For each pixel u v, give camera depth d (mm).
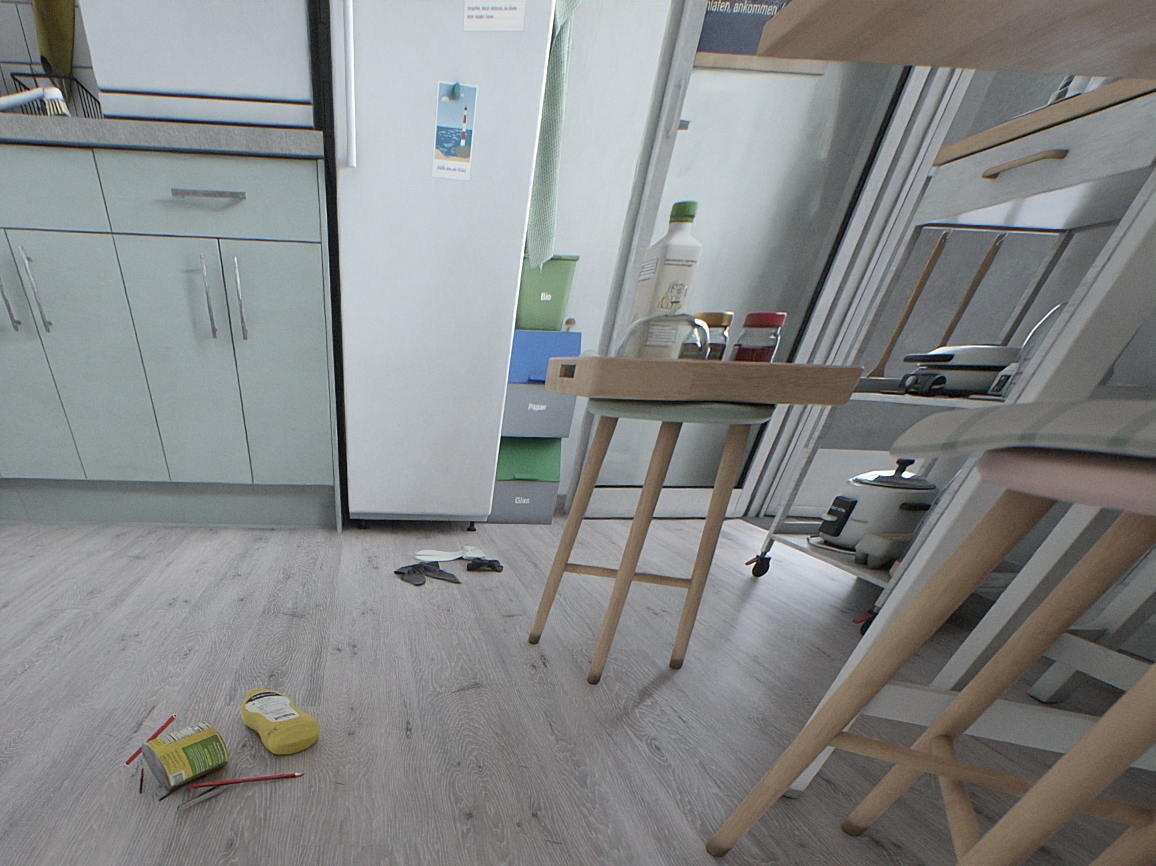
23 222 1430
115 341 1600
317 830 727
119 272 1502
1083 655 934
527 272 1773
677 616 1406
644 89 1650
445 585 1553
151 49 1254
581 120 1686
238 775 818
